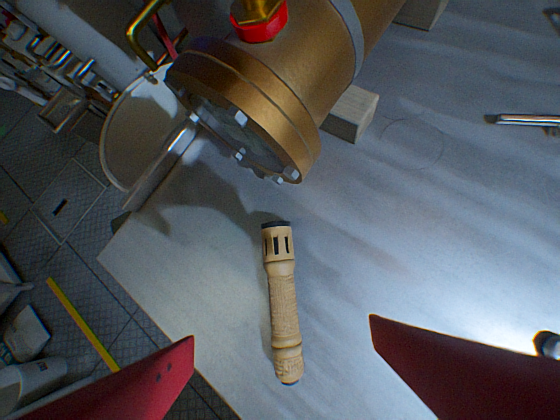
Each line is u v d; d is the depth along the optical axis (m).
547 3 0.241
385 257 0.207
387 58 0.265
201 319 0.227
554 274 0.177
